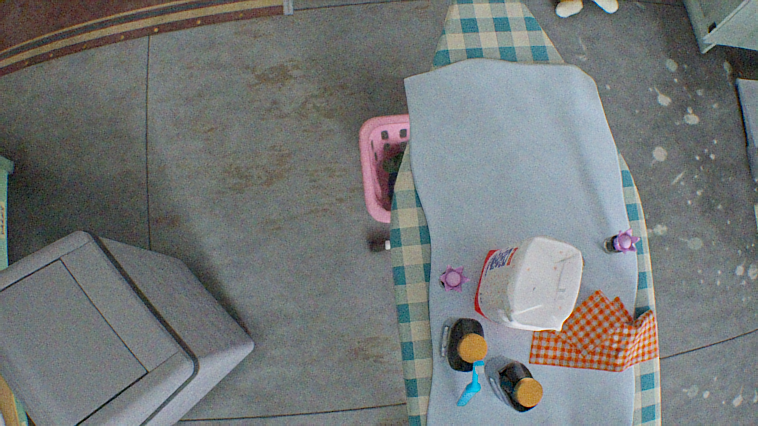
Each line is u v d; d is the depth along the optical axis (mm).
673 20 1797
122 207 1653
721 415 1609
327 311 1630
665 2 1807
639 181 1708
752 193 1718
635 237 727
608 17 1785
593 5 1789
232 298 1627
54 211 1645
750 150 1711
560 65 816
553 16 1776
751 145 1699
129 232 1644
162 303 1110
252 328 1618
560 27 1771
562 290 597
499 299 626
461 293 768
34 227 1636
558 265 601
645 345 759
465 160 793
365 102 1715
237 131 1693
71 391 791
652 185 1707
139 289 1019
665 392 1619
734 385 1624
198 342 1116
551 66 815
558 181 793
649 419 750
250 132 1694
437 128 798
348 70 1728
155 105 1699
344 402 1597
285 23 1745
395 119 1481
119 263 1031
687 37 1790
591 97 810
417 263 773
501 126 801
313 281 1640
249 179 1675
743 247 1690
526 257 601
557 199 789
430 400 748
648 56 1770
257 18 1745
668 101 1750
